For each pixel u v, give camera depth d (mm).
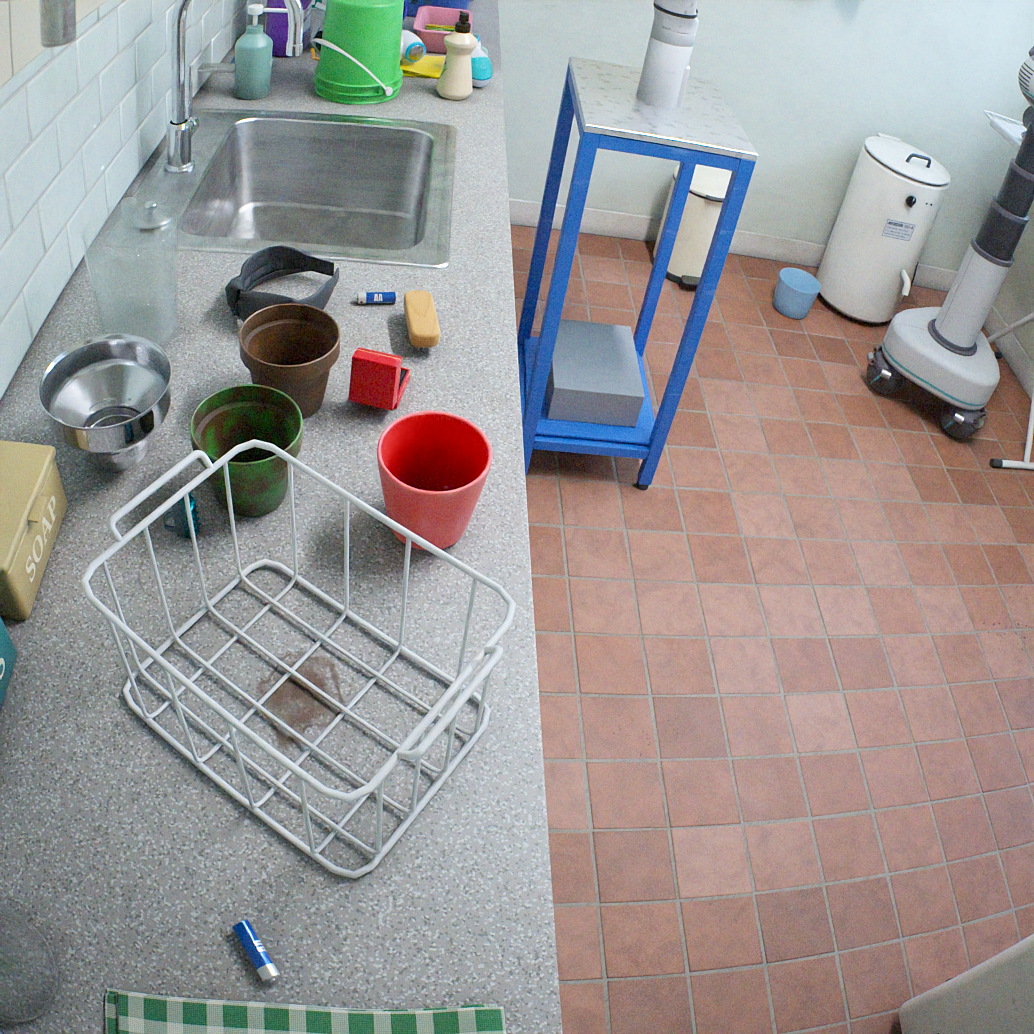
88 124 1029
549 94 2856
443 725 523
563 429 2166
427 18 1983
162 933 517
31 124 848
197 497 838
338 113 1556
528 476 2244
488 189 1406
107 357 865
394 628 770
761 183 3115
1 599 662
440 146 1498
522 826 647
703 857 1538
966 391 2519
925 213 2754
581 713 1756
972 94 2860
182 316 1043
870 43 2740
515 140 2964
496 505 902
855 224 2885
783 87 2859
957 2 2615
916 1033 1174
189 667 696
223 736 656
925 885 1514
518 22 2677
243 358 885
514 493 918
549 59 2771
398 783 658
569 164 3037
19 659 656
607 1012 1277
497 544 864
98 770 603
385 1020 500
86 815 571
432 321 1057
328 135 1532
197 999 483
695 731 1759
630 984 1322
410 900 584
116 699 655
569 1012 1268
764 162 3057
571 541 2103
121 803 588
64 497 779
